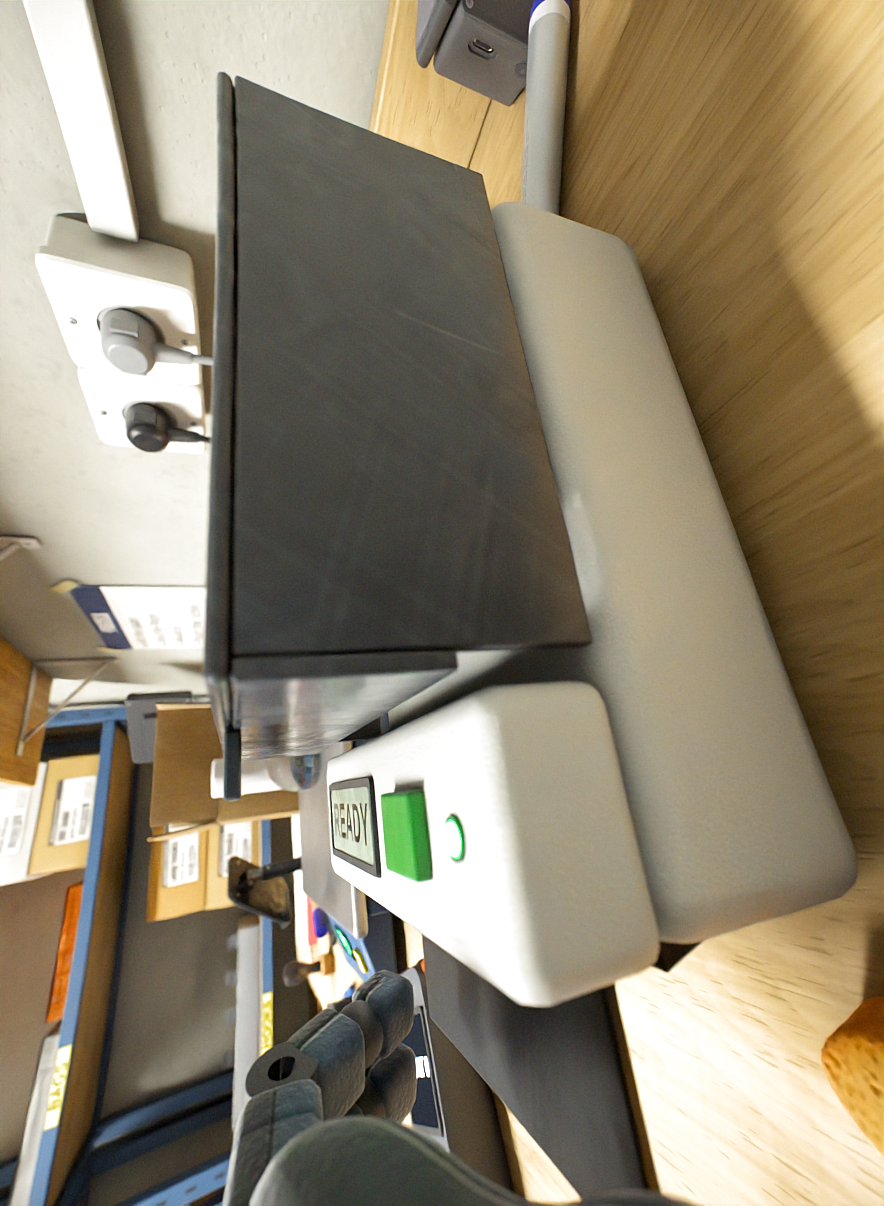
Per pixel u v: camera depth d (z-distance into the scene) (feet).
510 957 0.252
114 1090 4.469
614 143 0.623
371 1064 0.455
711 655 0.363
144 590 2.570
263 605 0.260
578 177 0.687
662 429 0.441
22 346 1.295
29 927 4.667
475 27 0.720
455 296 0.404
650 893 0.298
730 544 0.417
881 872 0.363
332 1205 0.239
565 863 0.268
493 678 0.473
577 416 0.406
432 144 0.969
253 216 0.355
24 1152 3.321
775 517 0.431
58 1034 3.550
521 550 0.334
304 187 0.386
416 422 0.341
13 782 3.041
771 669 0.381
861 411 0.374
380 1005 0.473
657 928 0.280
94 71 0.838
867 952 0.372
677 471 0.427
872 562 0.366
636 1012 0.578
